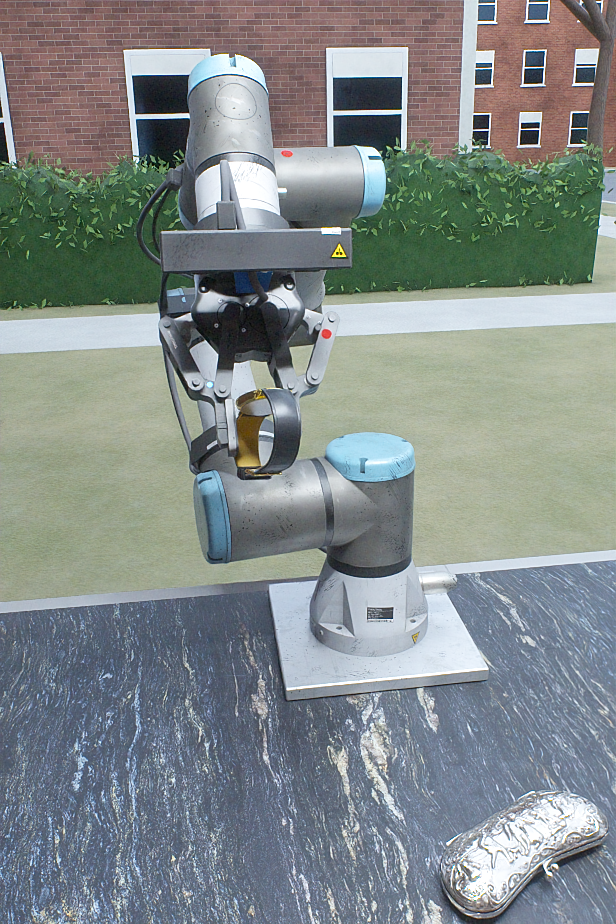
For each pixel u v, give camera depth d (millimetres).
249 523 756
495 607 943
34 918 572
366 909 575
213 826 648
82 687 818
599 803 662
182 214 734
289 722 763
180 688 814
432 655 831
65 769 711
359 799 672
